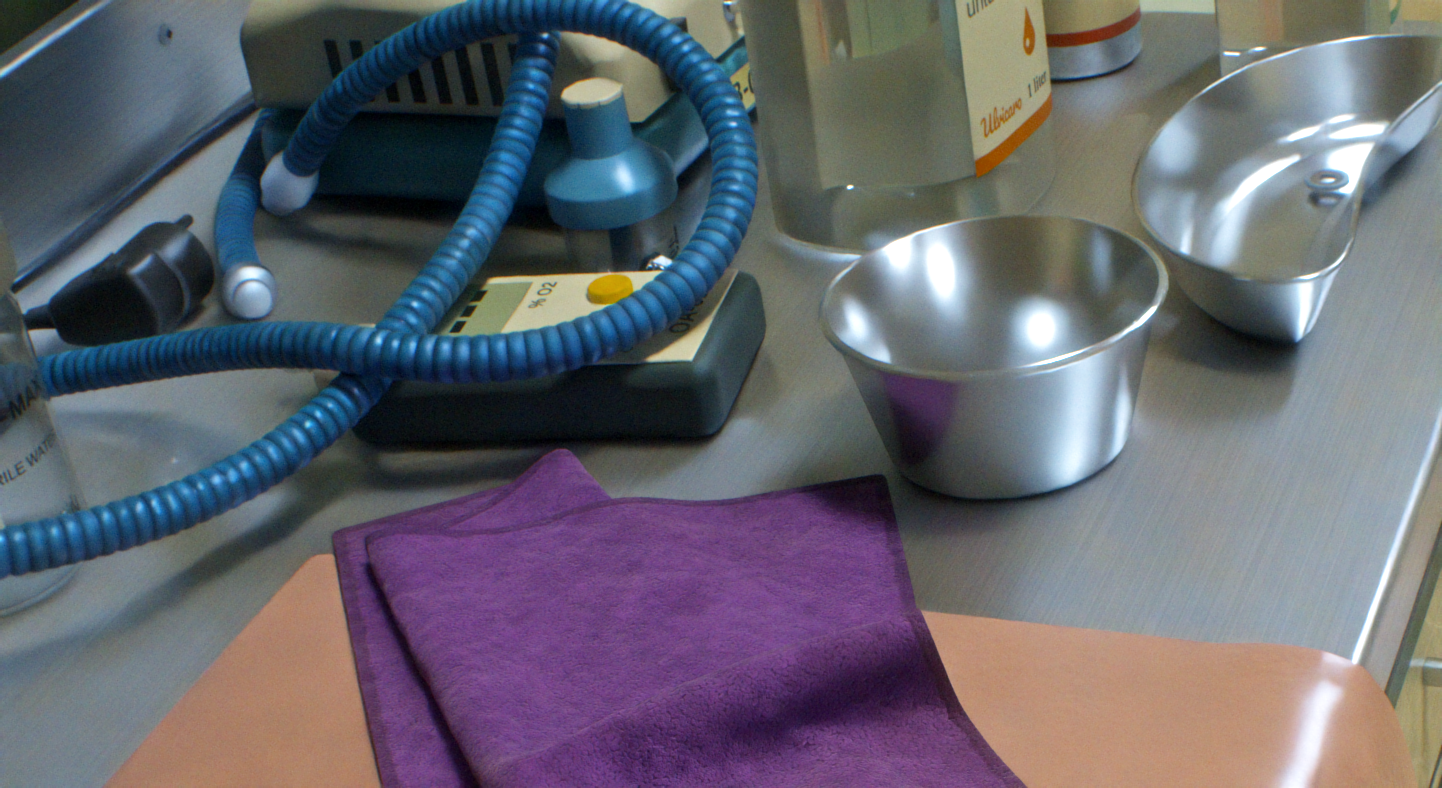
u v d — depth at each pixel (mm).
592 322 786
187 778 700
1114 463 771
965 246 799
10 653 767
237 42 1105
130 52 1036
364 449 838
